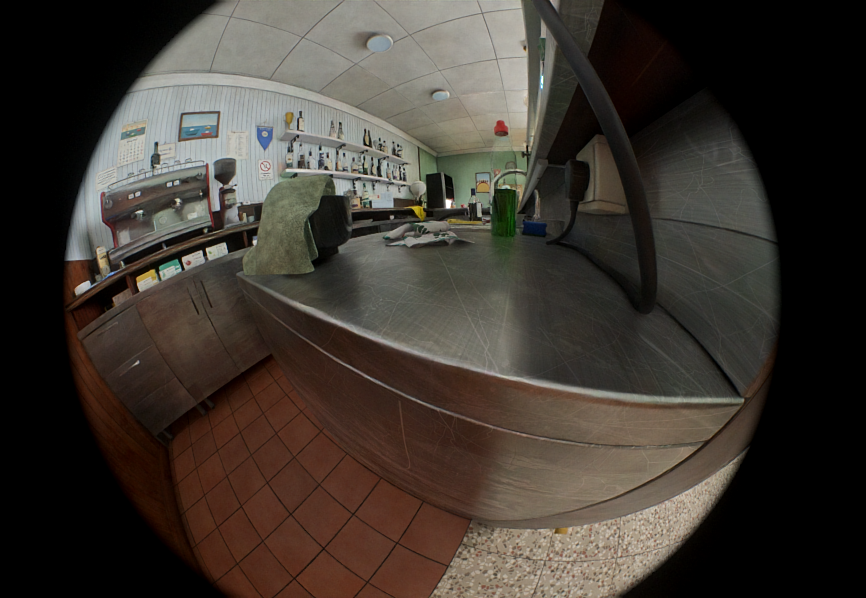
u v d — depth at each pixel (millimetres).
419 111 1857
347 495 437
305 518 303
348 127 1673
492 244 249
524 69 792
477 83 1172
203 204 577
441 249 218
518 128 2112
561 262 155
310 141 1310
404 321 74
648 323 51
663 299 58
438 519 367
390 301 92
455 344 59
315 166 1519
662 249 58
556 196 433
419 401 71
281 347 183
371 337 67
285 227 129
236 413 659
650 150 51
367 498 438
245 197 1007
